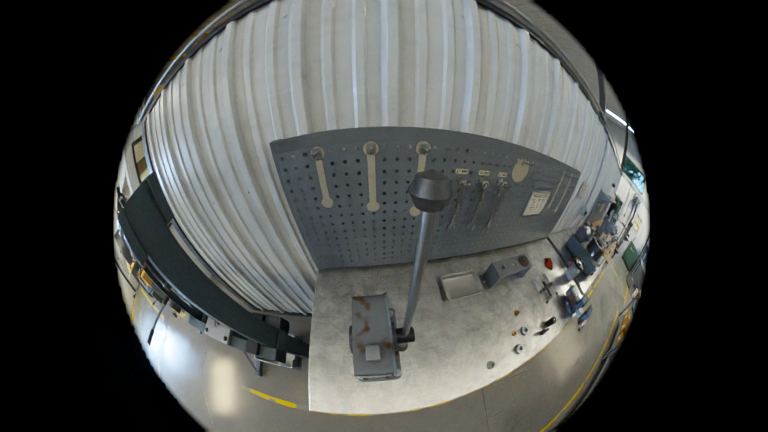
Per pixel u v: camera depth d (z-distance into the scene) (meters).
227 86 0.224
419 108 0.400
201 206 0.488
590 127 0.287
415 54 0.289
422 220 0.156
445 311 0.611
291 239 0.702
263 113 0.345
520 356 0.380
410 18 0.199
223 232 0.620
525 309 0.543
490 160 0.465
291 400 0.708
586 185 0.594
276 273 0.869
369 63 0.306
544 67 0.201
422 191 0.130
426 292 0.687
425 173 0.132
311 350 0.485
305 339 1.196
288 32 0.184
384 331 0.287
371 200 0.537
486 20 0.147
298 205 0.517
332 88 0.340
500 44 0.209
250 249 0.718
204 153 0.351
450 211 0.602
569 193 0.591
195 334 0.802
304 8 0.126
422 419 0.647
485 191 0.515
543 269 0.693
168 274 0.120
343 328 0.567
